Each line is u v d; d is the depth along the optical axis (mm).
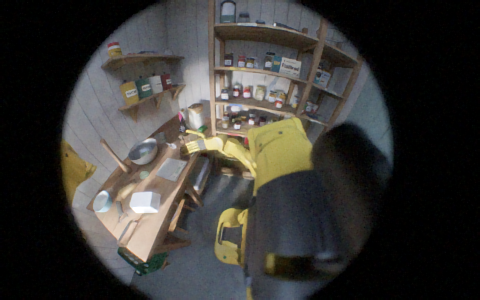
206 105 1155
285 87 816
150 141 733
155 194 465
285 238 51
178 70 879
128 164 629
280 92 866
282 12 339
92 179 343
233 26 366
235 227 501
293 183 75
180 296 423
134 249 266
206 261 751
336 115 553
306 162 86
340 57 317
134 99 493
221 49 661
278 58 479
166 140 878
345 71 434
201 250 837
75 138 227
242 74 833
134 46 379
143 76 584
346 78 447
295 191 69
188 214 1136
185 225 1030
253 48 636
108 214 343
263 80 829
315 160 54
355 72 288
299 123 183
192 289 505
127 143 614
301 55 537
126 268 412
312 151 56
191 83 980
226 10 294
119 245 230
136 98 506
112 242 391
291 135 122
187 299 411
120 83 423
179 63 820
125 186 442
